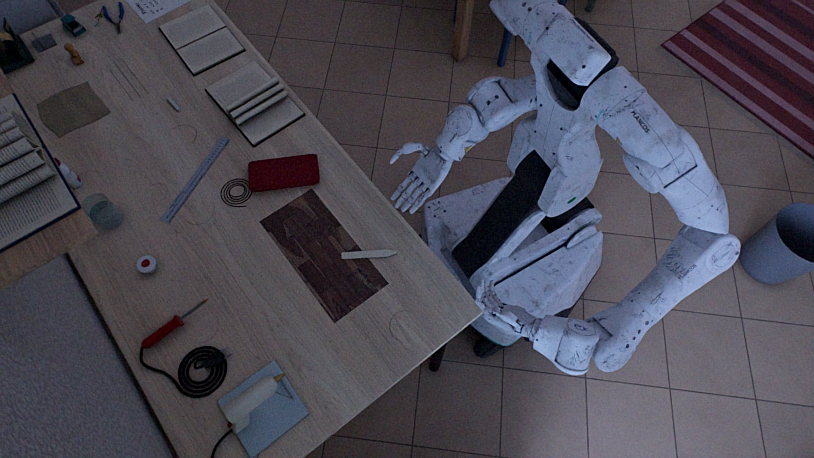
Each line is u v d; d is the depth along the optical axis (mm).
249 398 1064
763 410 1921
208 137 1527
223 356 1239
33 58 1638
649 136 928
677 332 2046
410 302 1310
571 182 1283
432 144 2430
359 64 2644
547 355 1113
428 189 1253
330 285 1327
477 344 1872
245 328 1276
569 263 1760
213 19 1720
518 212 1497
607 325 1104
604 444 1862
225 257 1359
